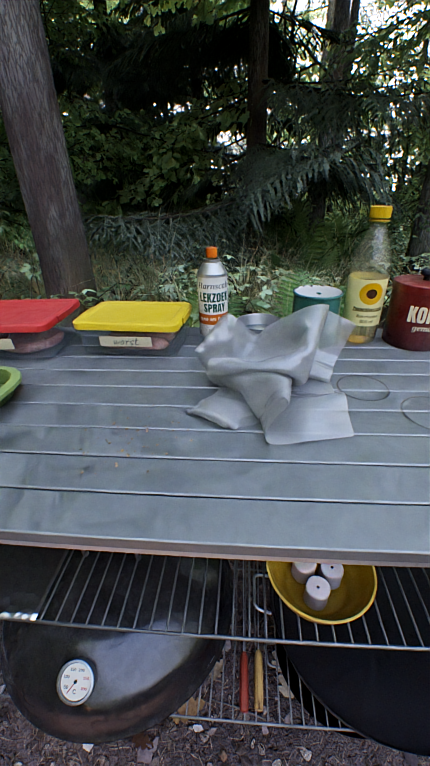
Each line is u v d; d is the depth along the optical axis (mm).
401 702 581
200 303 586
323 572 438
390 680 610
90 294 2416
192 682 600
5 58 1674
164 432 382
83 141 3934
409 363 517
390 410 410
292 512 283
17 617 426
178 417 407
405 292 524
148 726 556
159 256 2958
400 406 416
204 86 4444
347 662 637
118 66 3853
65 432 386
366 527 269
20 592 454
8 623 639
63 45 5100
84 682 539
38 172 1948
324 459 338
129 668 560
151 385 476
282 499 297
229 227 3759
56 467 337
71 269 2245
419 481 309
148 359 550
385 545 254
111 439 373
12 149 1916
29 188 1993
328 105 3086
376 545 255
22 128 1830
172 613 621
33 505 295
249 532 268
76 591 637
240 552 262
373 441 360
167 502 296
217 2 4416
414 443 355
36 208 2039
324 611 423
